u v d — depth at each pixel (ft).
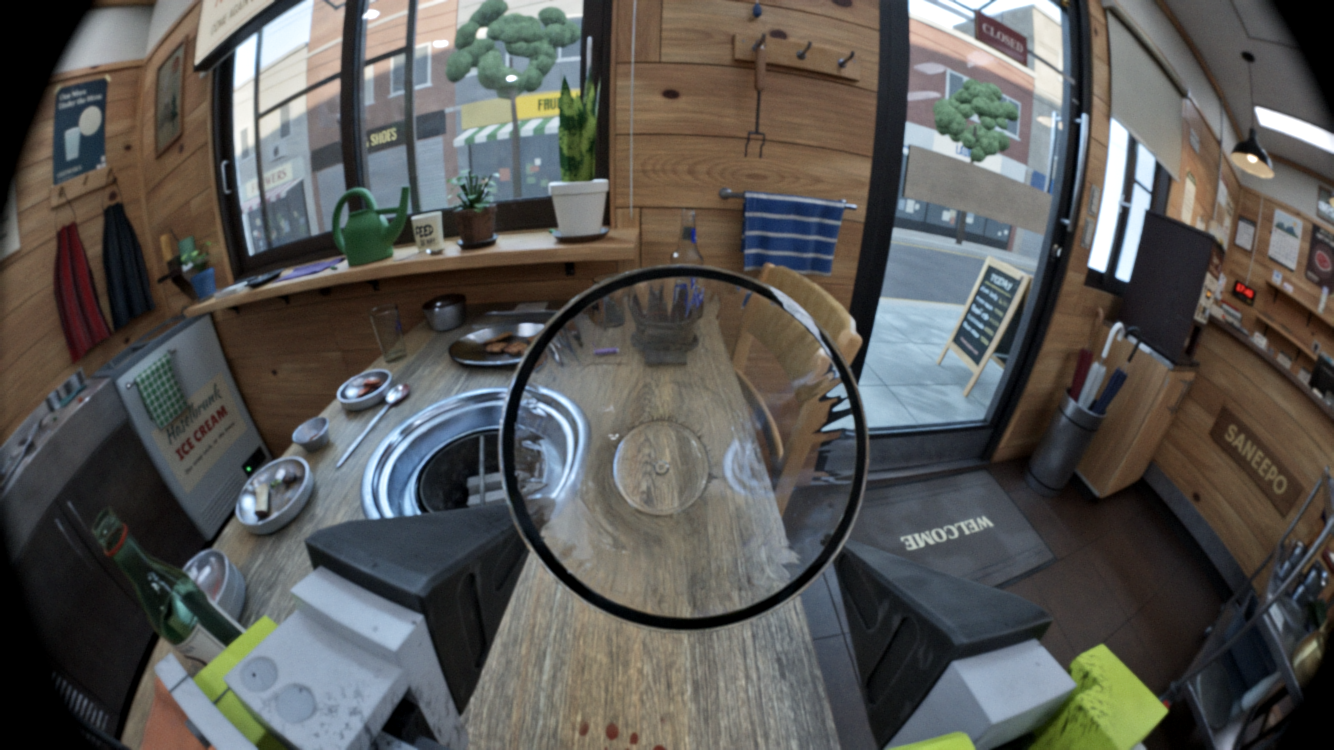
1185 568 2.114
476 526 0.232
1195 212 2.558
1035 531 3.590
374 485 1.299
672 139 2.670
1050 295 3.519
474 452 1.818
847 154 2.755
